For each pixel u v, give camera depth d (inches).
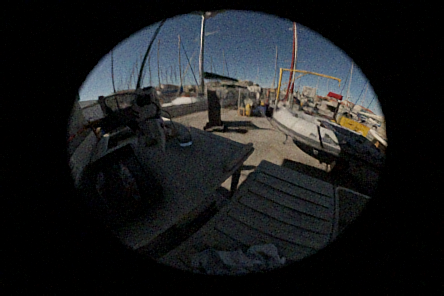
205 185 8.02
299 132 44.21
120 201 4.78
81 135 7.85
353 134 42.55
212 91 75.96
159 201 6.01
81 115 8.44
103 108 20.43
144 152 11.83
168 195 6.69
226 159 11.30
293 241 3.63
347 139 28.74
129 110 5.01
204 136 16.37
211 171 9.58
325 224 4.09
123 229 2.75
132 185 5.84
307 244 2.94
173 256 2.68
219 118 90.61
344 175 38.61
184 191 7.28
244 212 6.97
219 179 8.70
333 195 6.72
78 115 7.20
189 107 189.87
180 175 8.86
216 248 3.84
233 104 256.65
